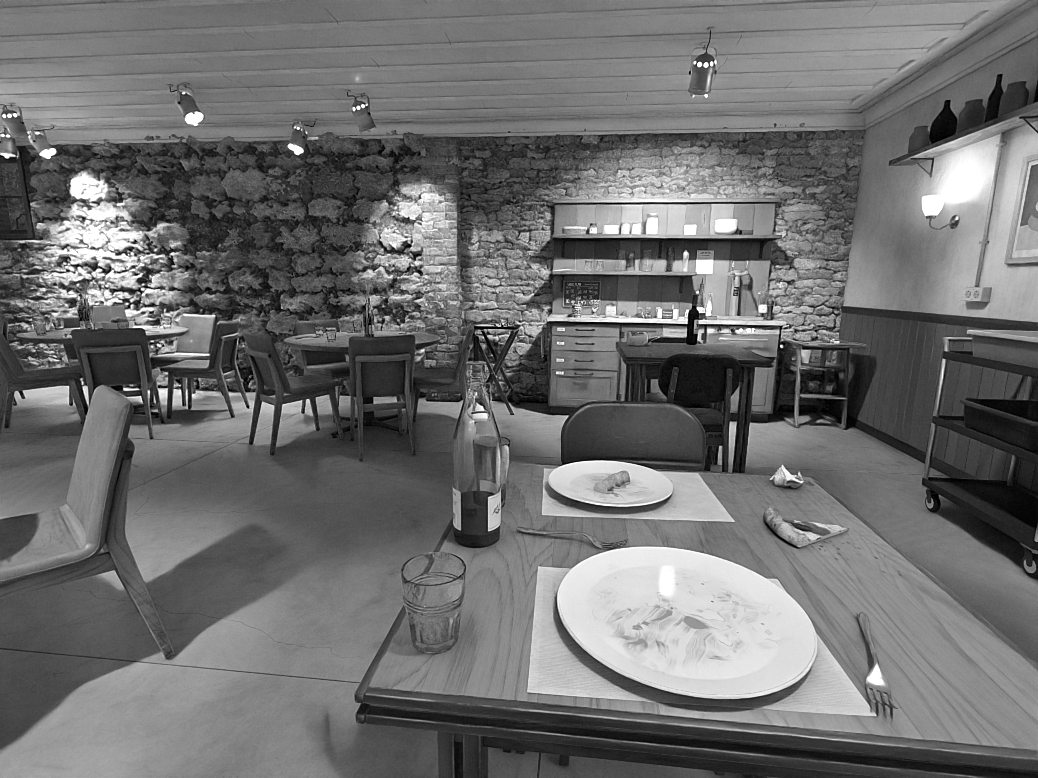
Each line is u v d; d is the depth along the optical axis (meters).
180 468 3.463
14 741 1.412
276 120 5.058
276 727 1.466
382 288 5.453
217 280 5.634
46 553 1.477
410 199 5.268
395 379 3.707
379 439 4.150
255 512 2.820
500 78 4.036
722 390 2.830
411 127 5.073
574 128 4.933
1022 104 2.902
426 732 1.455
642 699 0.587
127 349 3.921
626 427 1.614
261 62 3.791
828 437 4.348
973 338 2.675
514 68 3.784
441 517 2.786
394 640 0.680
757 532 0.989
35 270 5.805
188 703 1.545
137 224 5.618
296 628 1.884
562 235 4.835
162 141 5.383
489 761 1.369
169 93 4.381
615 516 1.049
